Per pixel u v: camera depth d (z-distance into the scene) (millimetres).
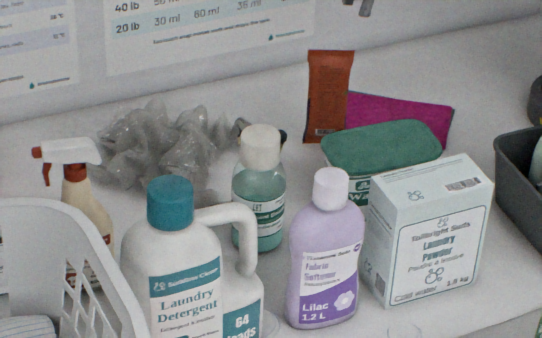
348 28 2602
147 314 1916
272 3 2494
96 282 2120
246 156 2096
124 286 1723
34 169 2348
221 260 1922
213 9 2451
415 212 2005
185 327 1952
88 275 2105
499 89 2568
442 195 2013
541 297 2160
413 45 2666
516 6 2734
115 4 2364
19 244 1893
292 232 1973
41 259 1898
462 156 2083
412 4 2625
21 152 2381
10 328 1882
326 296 2044
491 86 2575
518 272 2200
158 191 1835
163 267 1866
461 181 2038
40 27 2336
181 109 2488
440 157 2412
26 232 1881
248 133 2095
